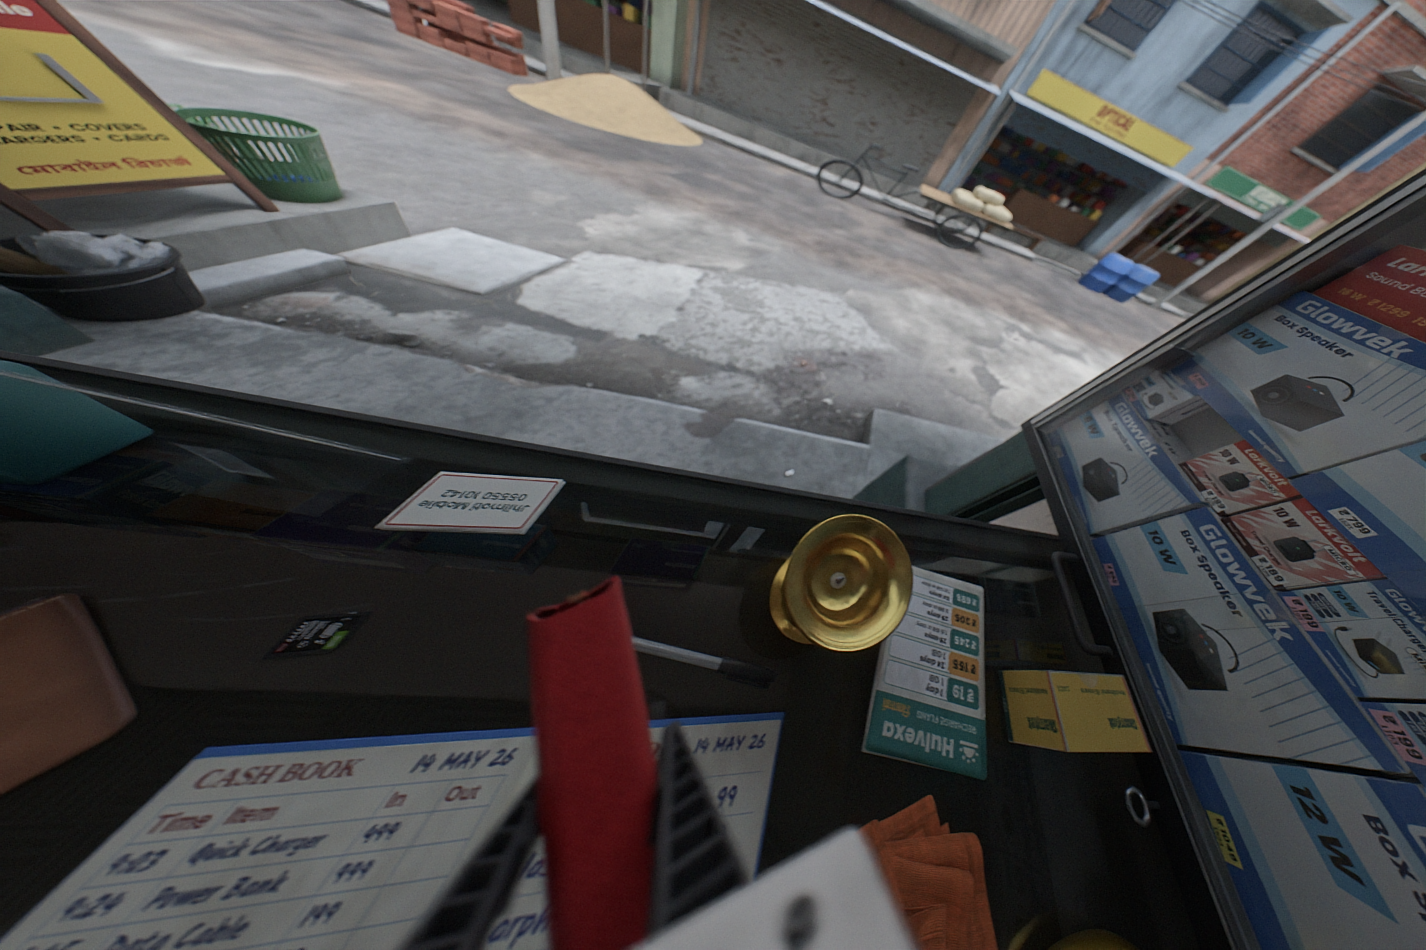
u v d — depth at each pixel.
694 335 2.021
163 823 0.169
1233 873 0.264
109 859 0.160
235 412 0.301
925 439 1.857
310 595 0.241
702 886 0.080
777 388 1.927
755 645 0.300
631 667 0.125
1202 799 0.293
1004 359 3.184
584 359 1.642
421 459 0.321
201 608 0.222
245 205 1.385
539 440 1.196
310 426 0.311
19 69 0.960
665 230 2.871
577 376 1.557
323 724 0.206
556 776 0.103
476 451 0.340
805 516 0.403
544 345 1.622
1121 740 0.285
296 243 1.470
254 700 0.205
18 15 0.946
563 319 1.786
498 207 2.336
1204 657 0.330
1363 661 0.260
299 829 0.178
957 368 2.765
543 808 0.101
